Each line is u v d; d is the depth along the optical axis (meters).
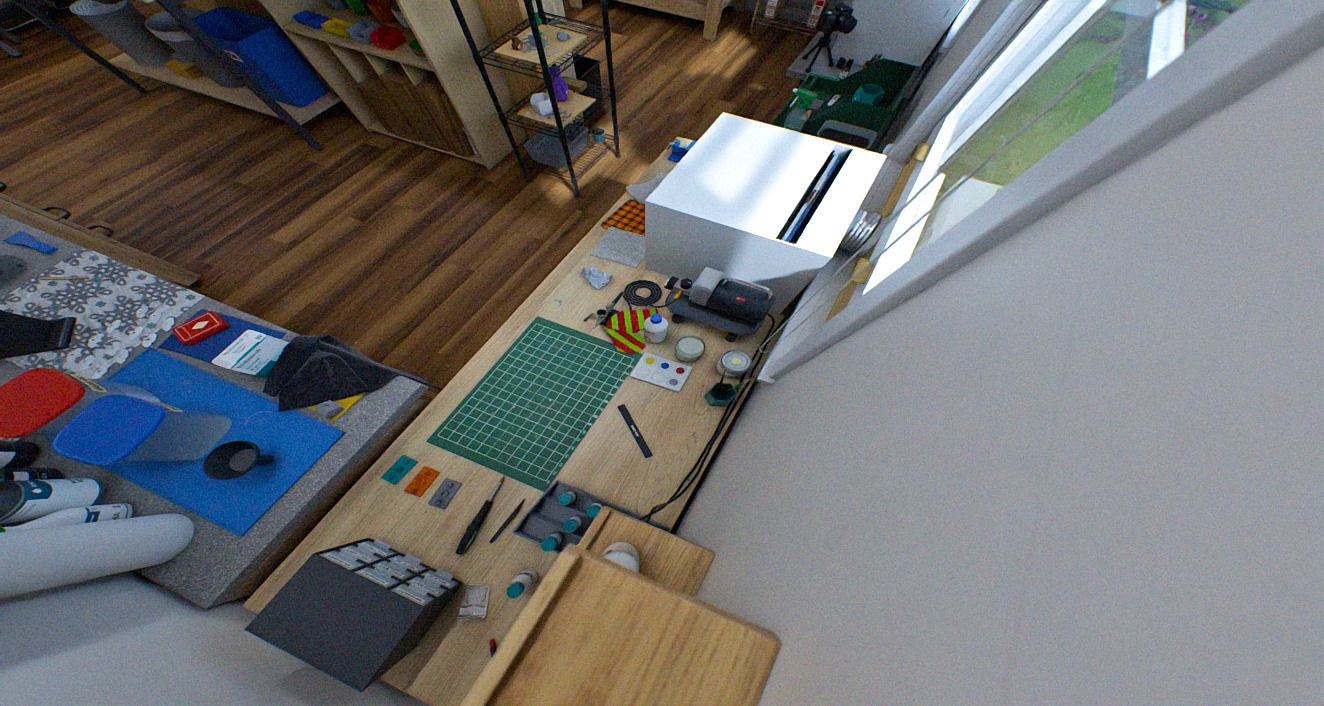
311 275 2.025
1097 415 0.159
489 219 2.219
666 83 2.808
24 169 2.289
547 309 1.092
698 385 1.007
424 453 0.916
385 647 0.642
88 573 0.649
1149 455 0.135
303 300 1.960
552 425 0.949
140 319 0.991
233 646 0.700
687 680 0.257
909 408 0.291
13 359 0.937
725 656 0.263
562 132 1.848
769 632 0.279
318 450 0.864
